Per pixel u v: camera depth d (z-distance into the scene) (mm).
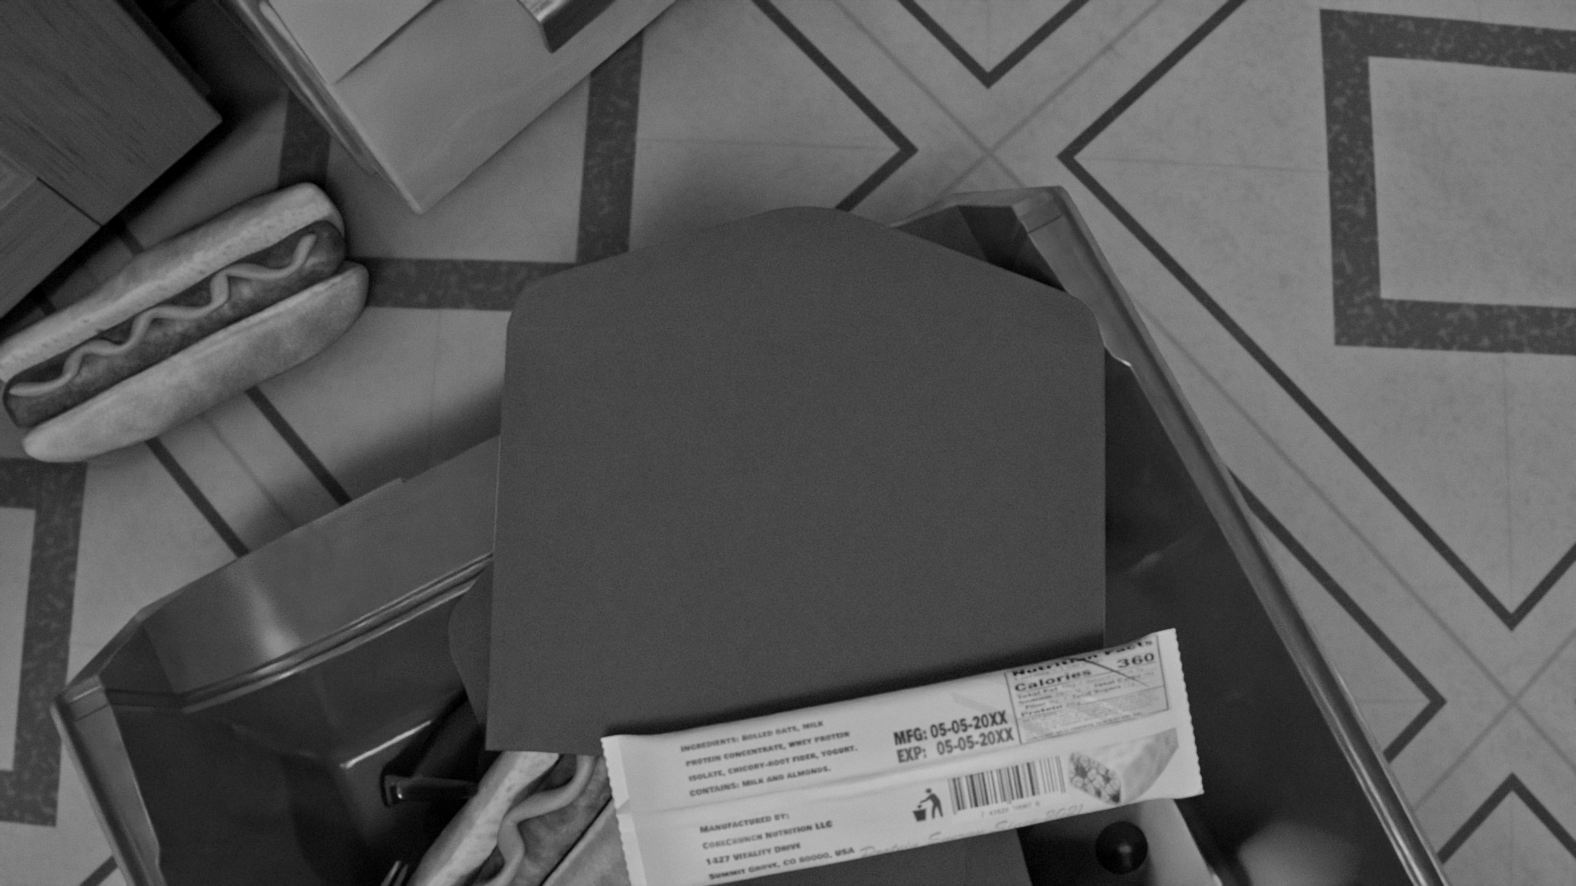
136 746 445
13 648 630
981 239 517
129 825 431
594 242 664
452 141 580
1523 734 624
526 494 448
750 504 448
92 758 434
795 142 672
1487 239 665
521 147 672
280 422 649
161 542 639
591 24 589
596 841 433
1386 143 673
